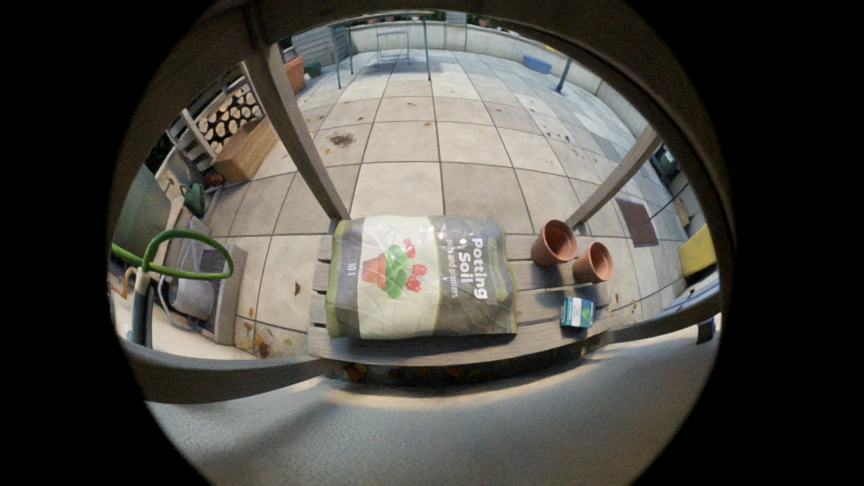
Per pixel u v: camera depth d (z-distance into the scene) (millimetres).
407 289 381
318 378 517
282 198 870
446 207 839
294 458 106
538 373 525
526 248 501
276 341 587
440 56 1975
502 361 585
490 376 564
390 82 1447
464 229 454
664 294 616
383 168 935
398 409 355
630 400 118
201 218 794
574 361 527
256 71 147
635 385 148
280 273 705
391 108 1202
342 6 106
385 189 878
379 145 1014
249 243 761
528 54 2098
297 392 346
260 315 624
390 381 560
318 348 389
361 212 826
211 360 117
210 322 485
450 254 420
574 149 1109
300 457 113
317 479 82
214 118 673
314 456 127
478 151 1003
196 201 711
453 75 1565
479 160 971
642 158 249
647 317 579
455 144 1022
